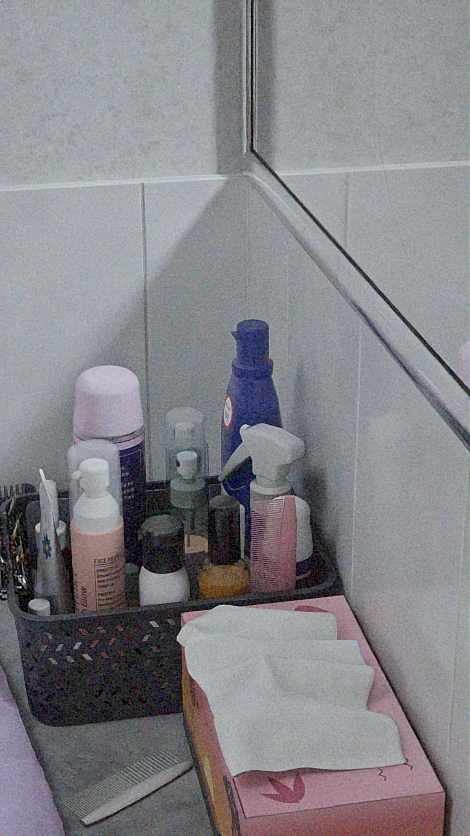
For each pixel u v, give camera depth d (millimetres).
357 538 966
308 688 853
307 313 1054
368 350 901
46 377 1267
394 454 864
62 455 1300
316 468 1067
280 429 1017
